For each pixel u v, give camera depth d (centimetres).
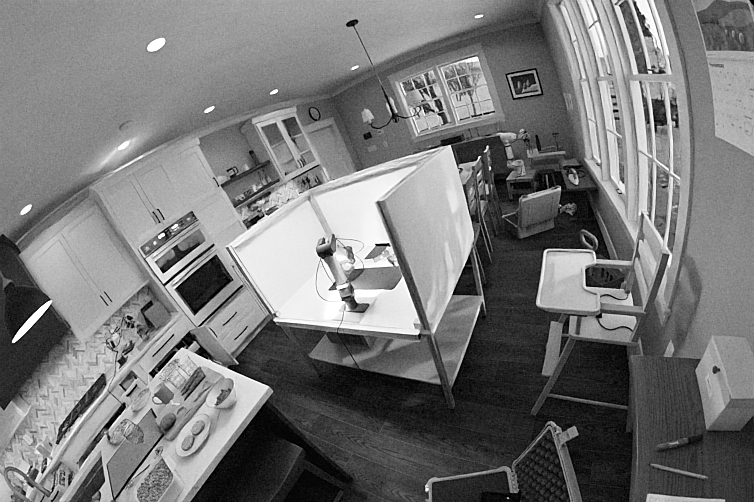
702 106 25.2
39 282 157.3
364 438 173.8
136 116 155.2
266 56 192.0
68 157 123.7
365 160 576.8
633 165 107.3
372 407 191.3
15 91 33.3
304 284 222.7
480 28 276.7
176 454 92.8
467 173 278.0
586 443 108.2
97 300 211.1
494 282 238.6
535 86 308.4
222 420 99.0
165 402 125.1
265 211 389.5
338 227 232.0
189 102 200.5
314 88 399.8
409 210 103.2
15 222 116.8
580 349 149.7
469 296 203.4
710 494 18.9
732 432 21.9
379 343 205.5
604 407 115.5
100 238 207.7
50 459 141.0
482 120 396.9
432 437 155.0
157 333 244.1
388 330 135.7
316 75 327.1
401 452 155.6
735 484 15.0
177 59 118.5
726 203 29.5
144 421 121.9
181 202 252.7
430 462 143.2
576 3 87.5
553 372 115.6
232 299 314.4
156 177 225.6
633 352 82.9
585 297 90.0
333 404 207.9
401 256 103.2
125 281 235.0
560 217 273.7
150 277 243.1
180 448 92.9
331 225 234.4
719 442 23.5
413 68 384.7
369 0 145.6
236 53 157.9
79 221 185.6
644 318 72.8
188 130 276.1
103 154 169.3
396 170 170.0
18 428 141.4
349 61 316.0
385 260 195.9
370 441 170.2
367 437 173.5
